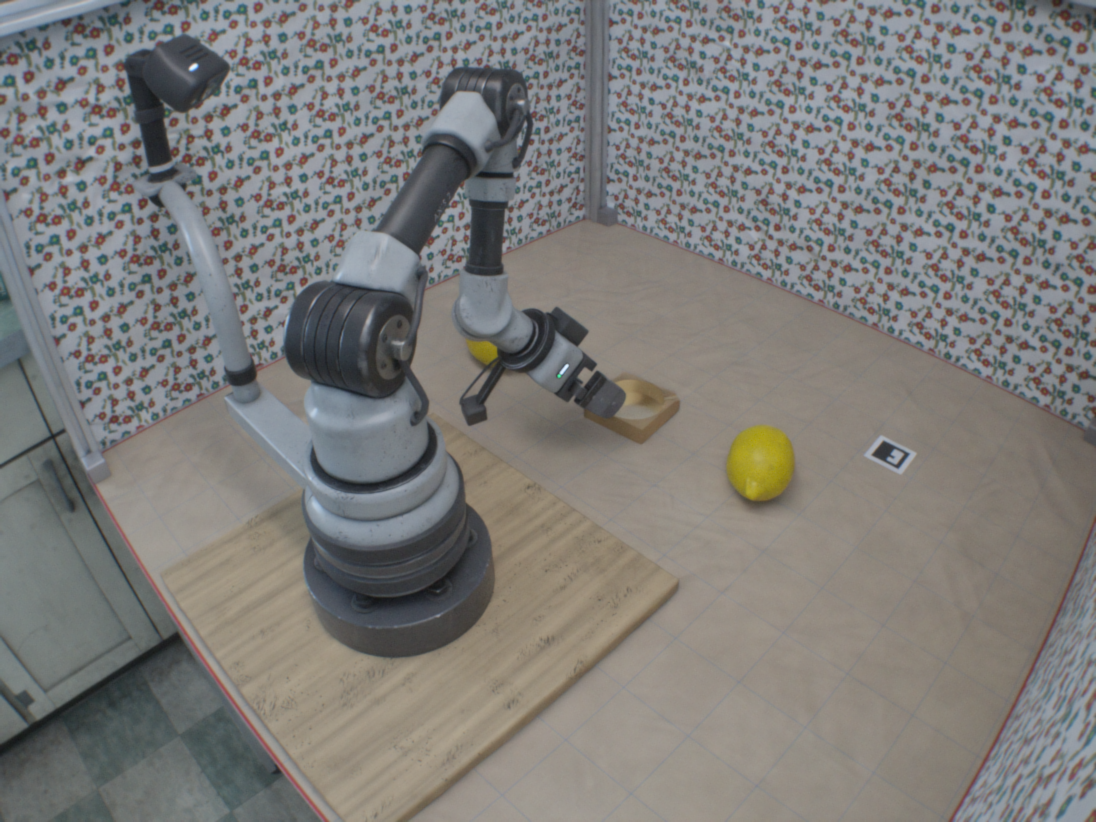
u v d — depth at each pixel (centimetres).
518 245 132.4
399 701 62.3
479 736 59.8
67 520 121.3
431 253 119.0
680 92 116.2
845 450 89.4
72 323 80.9
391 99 100.4
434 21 98.9
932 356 105.2
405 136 105.1
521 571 73.7
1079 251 81.9
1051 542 76.0
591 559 74.8
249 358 69.8
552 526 78.4
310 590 66.2
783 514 81.4
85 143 72.6
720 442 91.0
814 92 99.7
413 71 100.7
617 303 116.8
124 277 83.8
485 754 59.4
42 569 121.3
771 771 58.2
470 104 61.2
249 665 64.7
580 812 56.1
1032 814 29.9
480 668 65.1
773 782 57.4
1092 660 38.0
